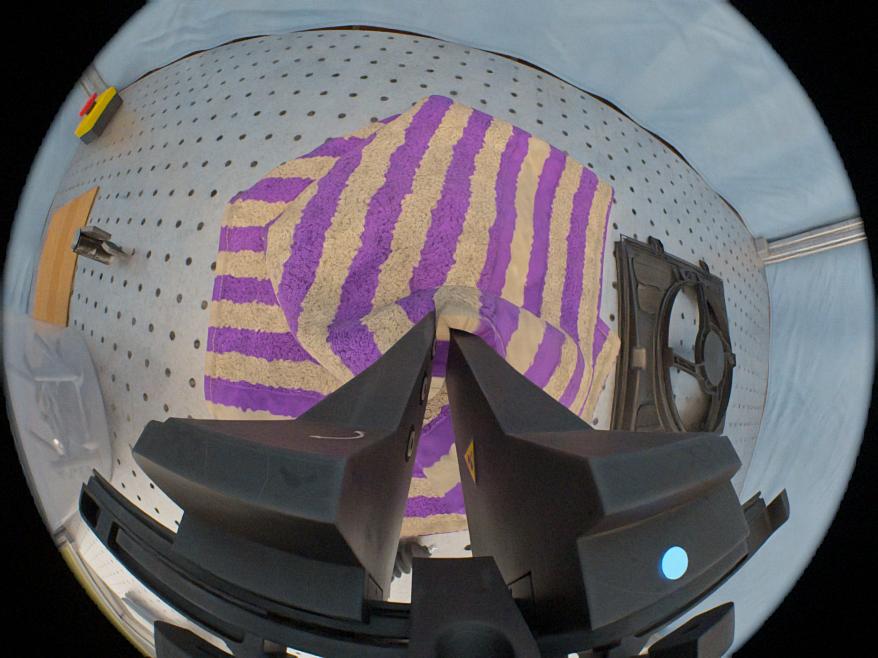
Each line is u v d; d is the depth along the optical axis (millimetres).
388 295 142
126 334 134
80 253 86
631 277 193
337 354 109
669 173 232
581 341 173
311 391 155
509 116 196
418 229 142
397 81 181
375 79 178
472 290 95
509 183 173
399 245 141
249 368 149
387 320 108
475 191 153
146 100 129
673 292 196
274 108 163
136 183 136
